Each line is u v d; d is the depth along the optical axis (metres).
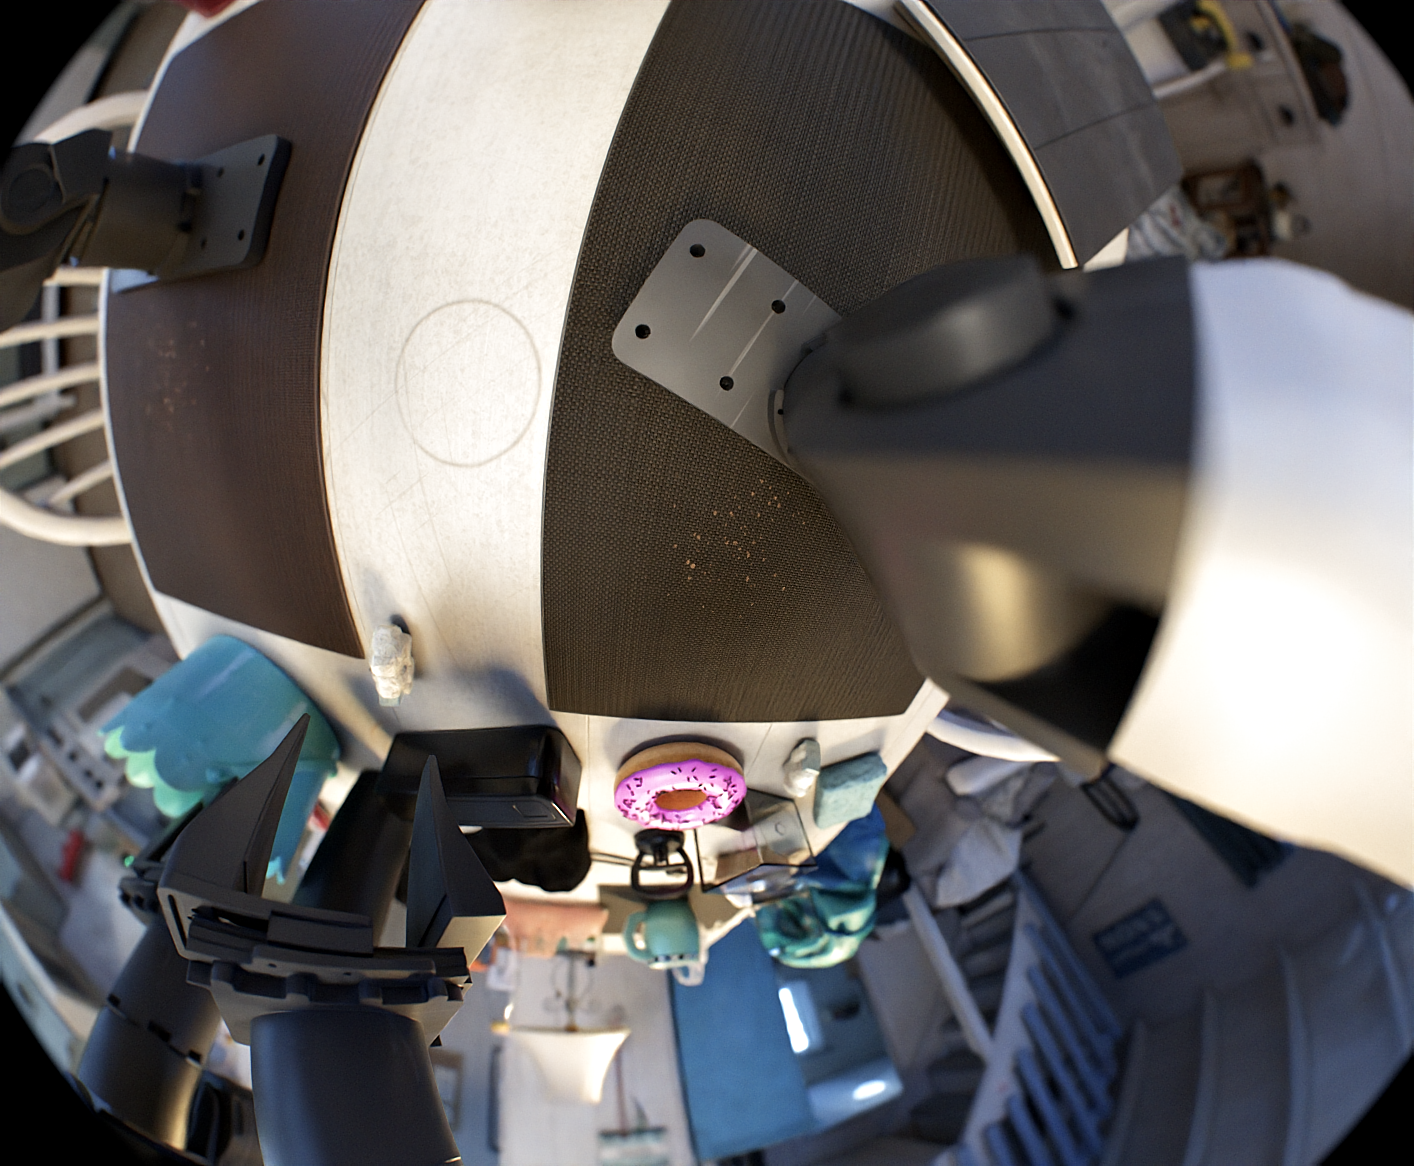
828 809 0.302
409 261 0.089
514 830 0.251
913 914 1.565
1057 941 1.194
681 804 0.255
